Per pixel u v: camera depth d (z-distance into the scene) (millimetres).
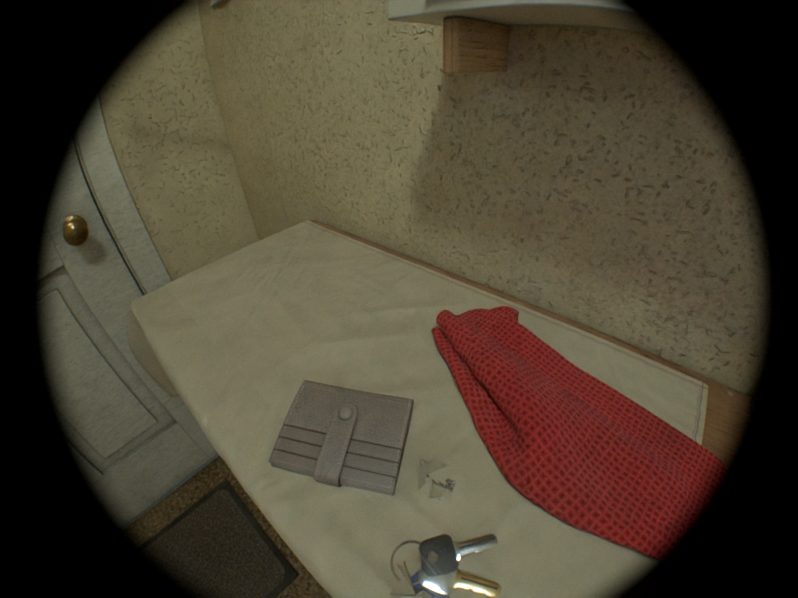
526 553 186
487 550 189
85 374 649
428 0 198
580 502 192
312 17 392
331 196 565
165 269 711
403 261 478
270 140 606
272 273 467
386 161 442
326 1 365
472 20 221
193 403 287
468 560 185
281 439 246
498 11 189
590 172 284
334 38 389
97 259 601
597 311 346
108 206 572
